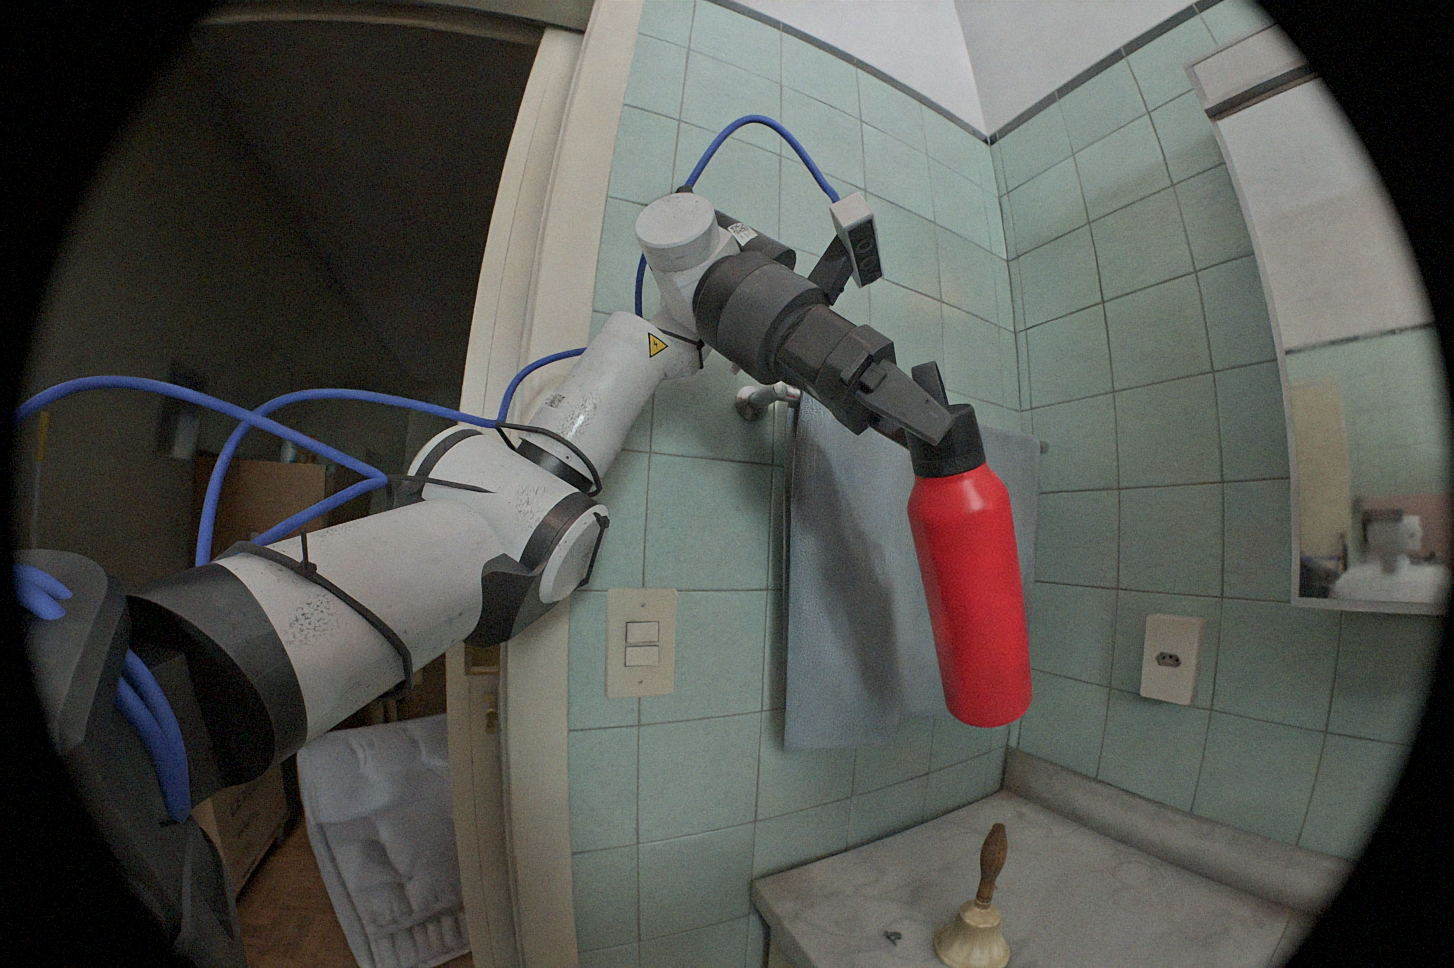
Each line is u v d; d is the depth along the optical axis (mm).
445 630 232
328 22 899
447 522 254
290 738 141
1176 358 541
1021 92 751
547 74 609
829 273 342
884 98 708
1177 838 446
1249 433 452
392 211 1954
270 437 2005
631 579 502
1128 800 524
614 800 480
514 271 591
